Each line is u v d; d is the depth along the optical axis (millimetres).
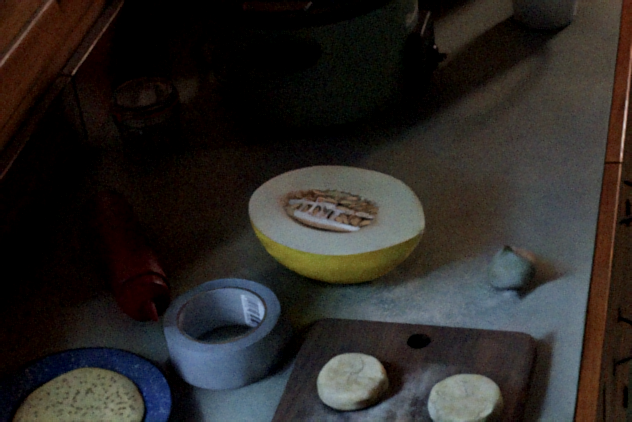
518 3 1842
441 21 1899
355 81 1640
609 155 1603
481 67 1791
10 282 1531
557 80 1746
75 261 1549
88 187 1665
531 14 1838
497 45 1832
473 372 1309
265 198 1477
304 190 1482
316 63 1616
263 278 1489
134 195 1641
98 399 1341
